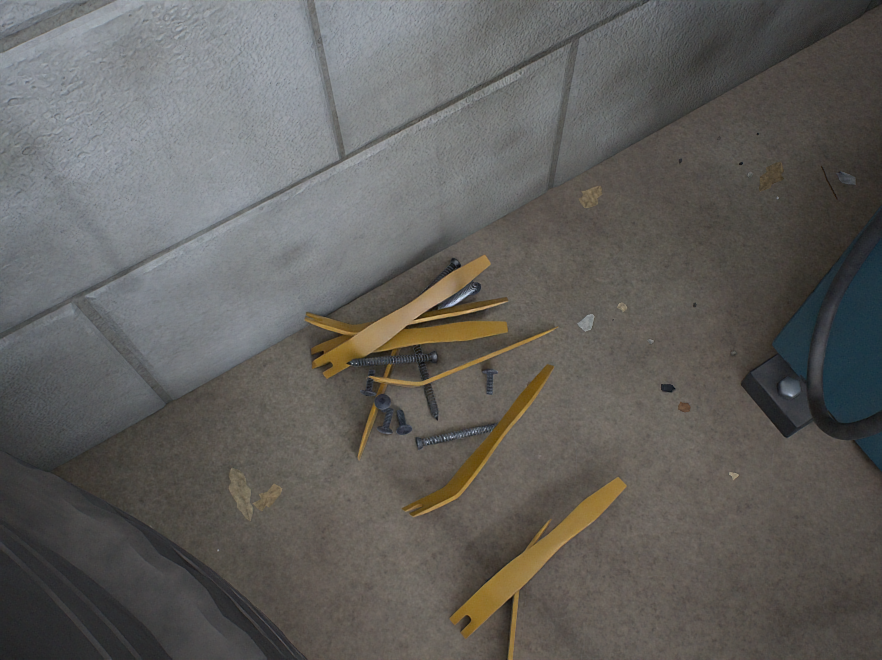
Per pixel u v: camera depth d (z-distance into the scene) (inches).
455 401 29.95
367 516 28.38
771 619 26.87
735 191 33.21
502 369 30.40
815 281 31.59
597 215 32.89
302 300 29.39
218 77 19.30
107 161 19.45
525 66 25.88
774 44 33.95
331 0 19.39
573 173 33.15
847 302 24.59
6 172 18.14
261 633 14.23
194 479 28.99
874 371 25.12
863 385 25.91
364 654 26.66
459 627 26.93
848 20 36.07
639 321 31.06
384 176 26.17
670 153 33.98
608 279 31.77
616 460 29.00
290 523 28.34
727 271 31.82
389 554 27.87
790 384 28.32
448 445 29.32
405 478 28.88
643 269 31.91
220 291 26.21
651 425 29.48
